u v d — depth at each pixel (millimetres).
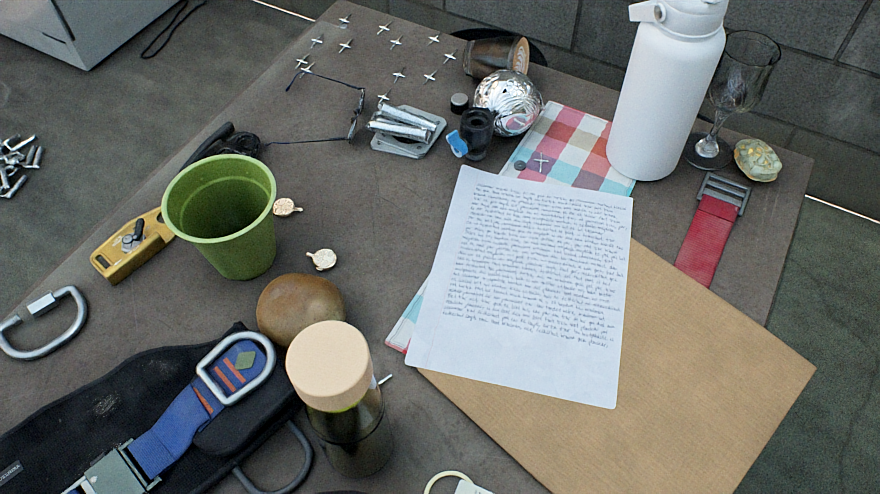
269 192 697
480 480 603
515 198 796
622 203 786
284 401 607
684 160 830
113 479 585
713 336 677
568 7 1667
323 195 811
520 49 881
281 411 632
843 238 1624
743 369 655
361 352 464
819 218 1663
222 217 749
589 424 625
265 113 901
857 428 1340
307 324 632
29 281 1612
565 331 684
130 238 755
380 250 760
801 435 1335
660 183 808
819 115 1527
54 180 1810
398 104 904
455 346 677
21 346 697
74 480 598
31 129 1935
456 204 790
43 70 2098
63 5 1898
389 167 836
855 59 1389
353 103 908
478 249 753
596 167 823
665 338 677
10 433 626
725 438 614
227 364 628
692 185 805
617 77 1748
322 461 617
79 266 757
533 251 745
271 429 623
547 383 651
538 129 865
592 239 752
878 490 1265
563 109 887
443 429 633
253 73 2055
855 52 1378
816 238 1627
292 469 613
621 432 620
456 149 807
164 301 726
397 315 708
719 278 725
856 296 1525
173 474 597
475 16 1843
